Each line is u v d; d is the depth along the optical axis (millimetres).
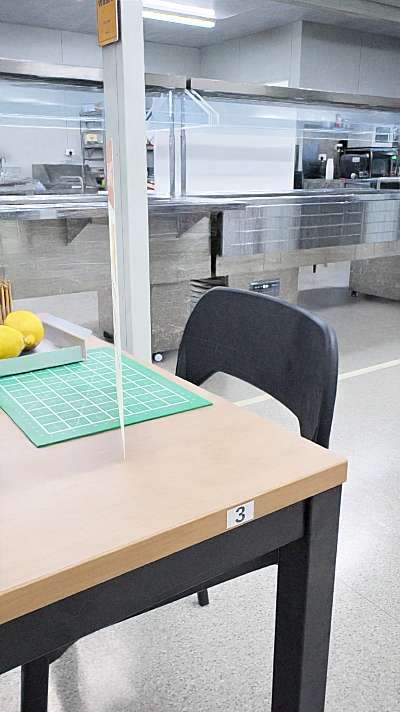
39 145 7838
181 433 662
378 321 4239
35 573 432
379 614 1443
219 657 1316
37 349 961
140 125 2053
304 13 6858
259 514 544
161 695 1221
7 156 7646
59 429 666
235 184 4724
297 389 971
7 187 7205
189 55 8727
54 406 731
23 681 764
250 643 1355
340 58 7632
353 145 7887
